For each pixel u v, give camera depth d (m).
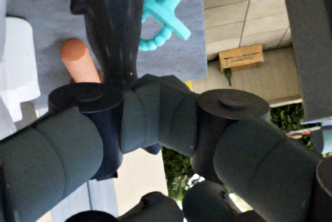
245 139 0.075
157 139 0.093
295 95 3.970
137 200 2.663
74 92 0.084
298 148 0.069
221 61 3.747
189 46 0.439
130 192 2.496
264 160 0.070
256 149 0.072
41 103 0.605
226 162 0.077
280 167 0.068
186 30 0.262
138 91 0.090
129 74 0.206
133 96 0.088
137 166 2.875
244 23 3.075
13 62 0.275
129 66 0.207
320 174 0.061
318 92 1.847
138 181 2.813
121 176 2.336
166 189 4.239
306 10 1.892
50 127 0.071
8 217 0.061
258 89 4.017
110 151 0.084
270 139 0.072
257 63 3.992
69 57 0.342
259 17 2.987
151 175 3.424
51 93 0.084
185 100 0.089
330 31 1.823
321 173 0.062
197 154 0.087
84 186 1.664
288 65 4.014
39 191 0.064
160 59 0.472
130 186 2.527
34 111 0.572
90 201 1.690
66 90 0.086
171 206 0.113
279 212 0.066
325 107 1.821
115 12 0.200
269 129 0.074
